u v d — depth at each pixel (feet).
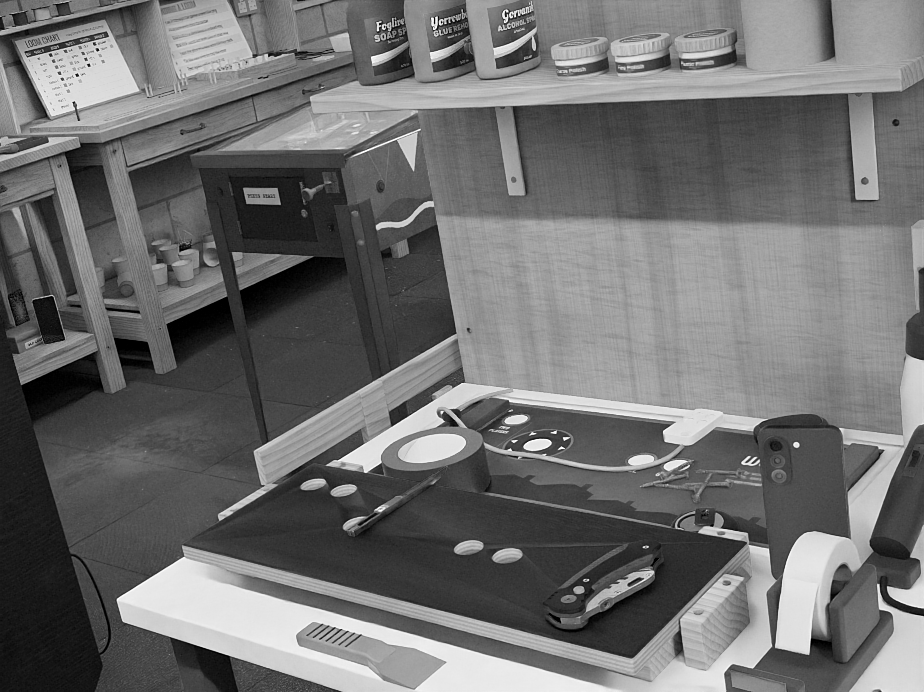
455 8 4.889
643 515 4.606
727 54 4.168
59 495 13.464
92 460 14.199
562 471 5.043
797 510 3.962
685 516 4.363
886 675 3.565
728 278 5.080
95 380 16.681
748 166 4.864
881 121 4.511
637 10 4.908
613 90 4.314
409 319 16.868
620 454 5.098
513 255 5.663
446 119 5.618
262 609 4.450
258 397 12.937
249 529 4.643
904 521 3.942
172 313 16.541
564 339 5.660
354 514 4.616
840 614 3.463
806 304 4.923
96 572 11.724
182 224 19.064
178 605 4.572
